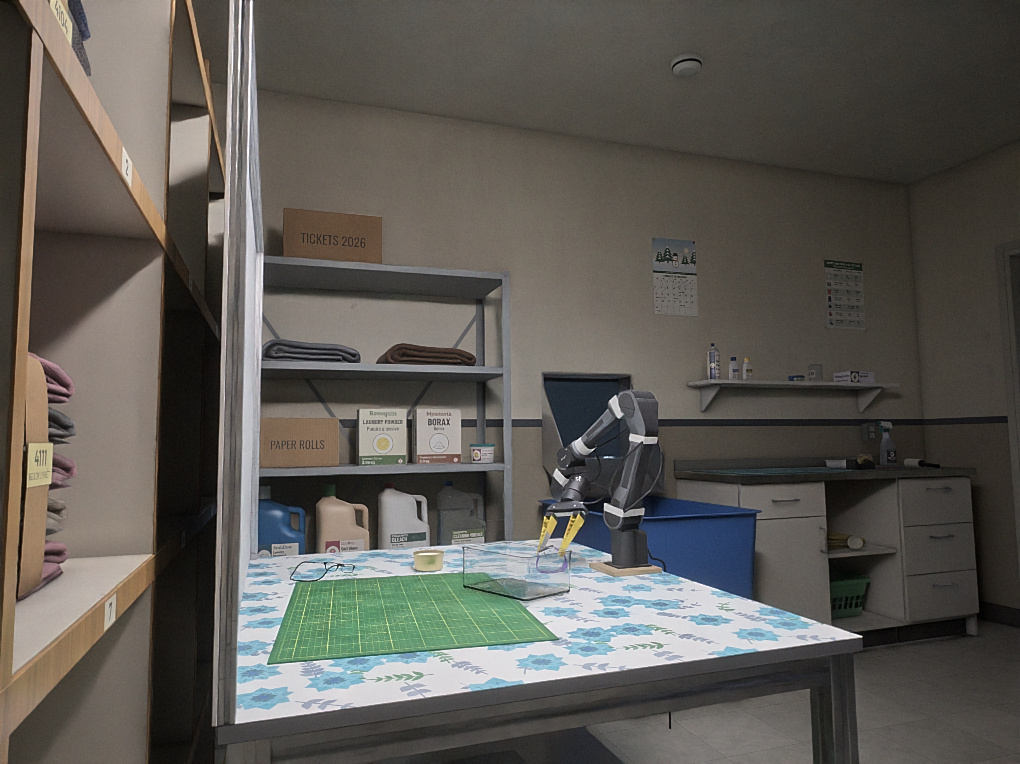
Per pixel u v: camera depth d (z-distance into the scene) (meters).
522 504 3.337
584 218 3.584
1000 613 3.766
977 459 3.908
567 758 1.721
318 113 3.176
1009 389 3.731
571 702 0.928
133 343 0.811
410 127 3.316
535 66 2.932
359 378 3.053
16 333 0.372
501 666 0.967
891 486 3.475
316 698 0.854
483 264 3.378
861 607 3.509
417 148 3.318
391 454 2.883
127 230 0.793
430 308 3.271
